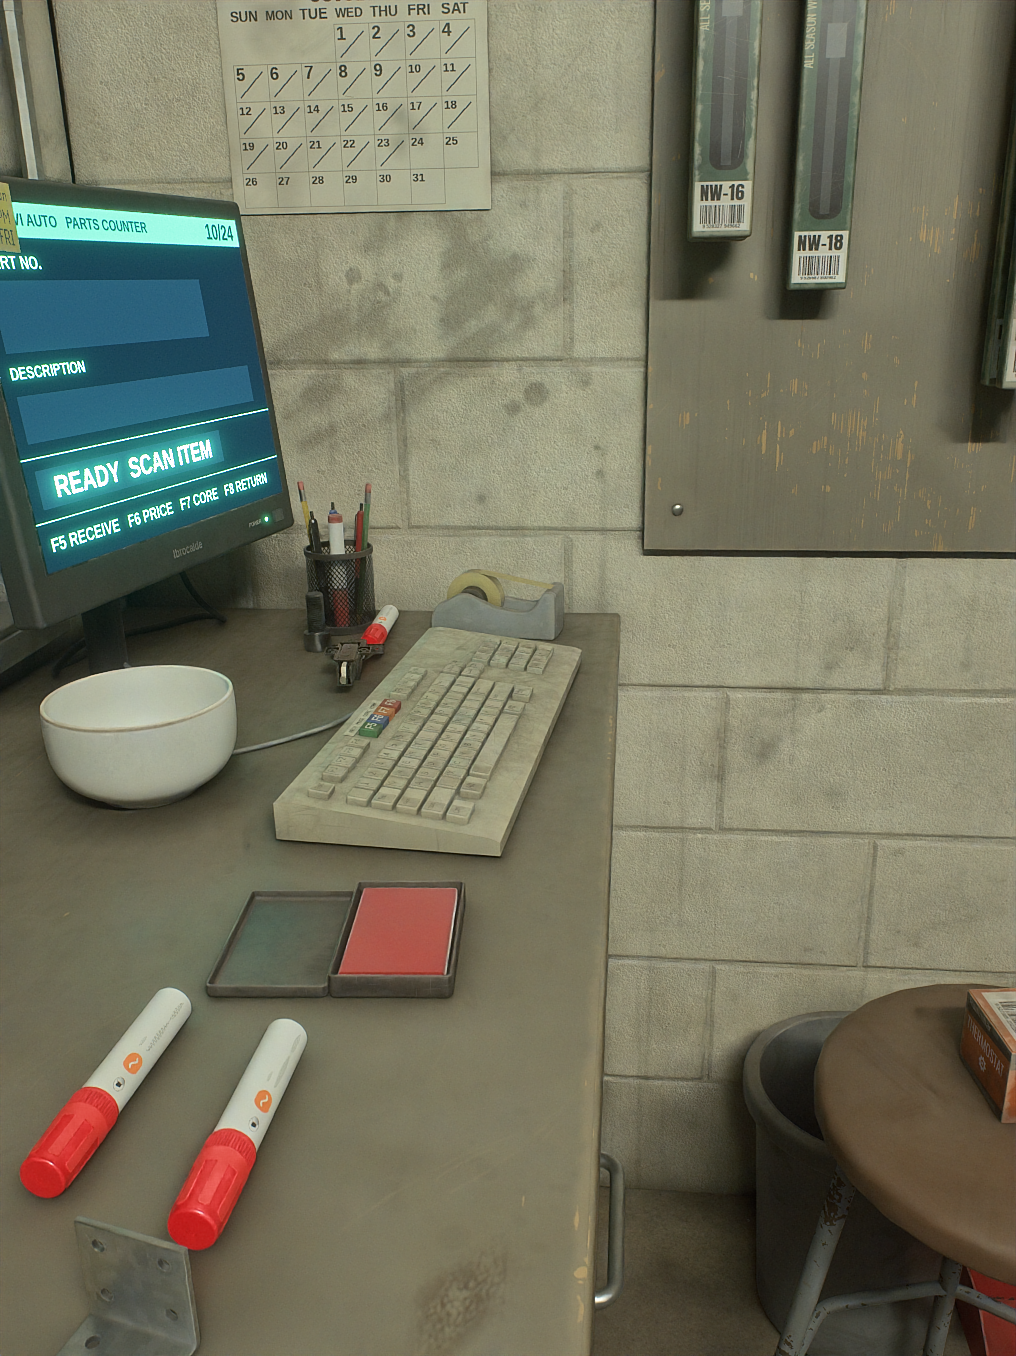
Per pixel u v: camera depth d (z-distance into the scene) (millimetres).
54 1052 614
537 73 1235
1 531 870
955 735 1437
